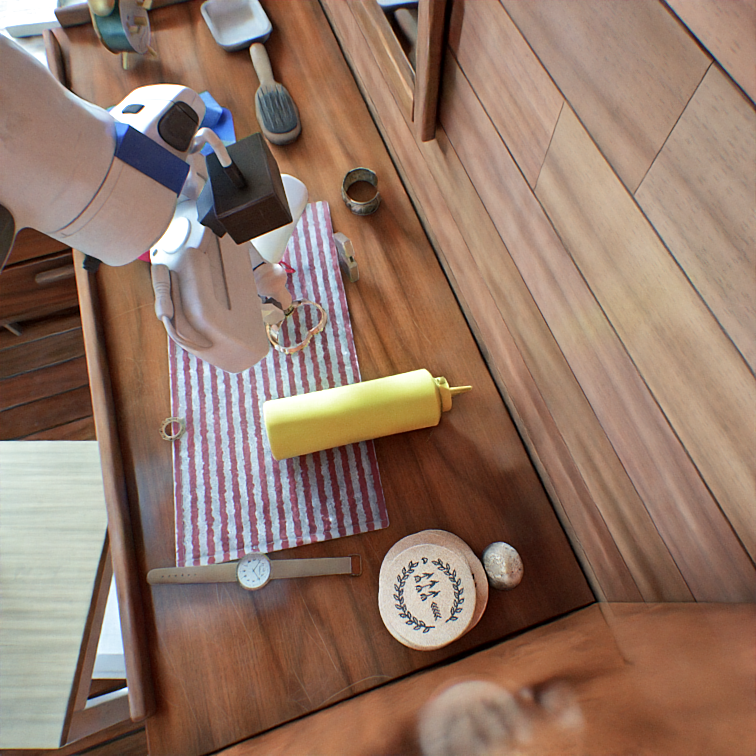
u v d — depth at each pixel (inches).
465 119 20.69
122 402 26.83
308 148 33.52
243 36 37.69
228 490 24.78
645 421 15.13
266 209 14.42
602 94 12.67
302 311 28.58
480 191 21.43
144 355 27.87
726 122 9.70
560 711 10.02
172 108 13.58
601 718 8.87
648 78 11.16
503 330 23.80
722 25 9.21
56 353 66.64
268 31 36.69
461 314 28.54
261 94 34.44
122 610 21.84
